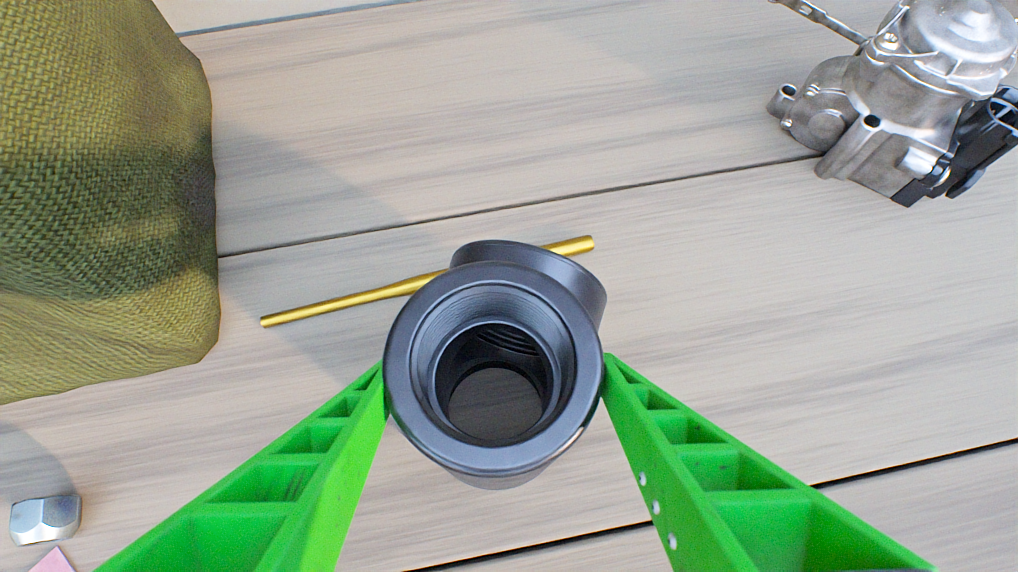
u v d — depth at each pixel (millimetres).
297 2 305
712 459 94
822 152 265
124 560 68
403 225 254
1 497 205
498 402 218
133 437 214
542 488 205
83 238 151
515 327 161
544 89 279
